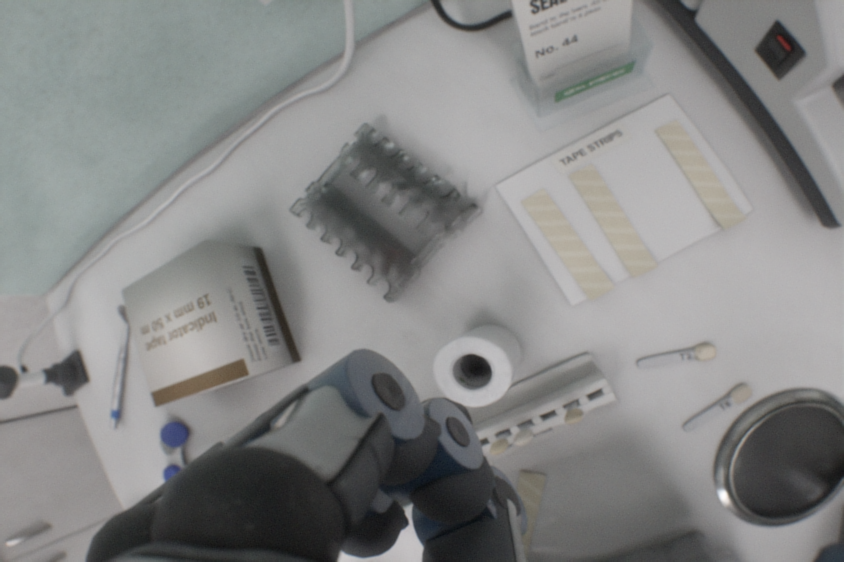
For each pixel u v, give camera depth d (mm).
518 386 282
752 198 245
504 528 101
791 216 237
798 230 236
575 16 208
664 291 262
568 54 240
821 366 229
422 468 83
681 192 256
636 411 264
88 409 420
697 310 255
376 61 322
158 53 240
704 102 254
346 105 328
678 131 255
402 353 310
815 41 144
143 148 323
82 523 927
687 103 257
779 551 227
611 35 230
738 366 246
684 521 251
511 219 290
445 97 305
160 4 204
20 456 868
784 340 238
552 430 274
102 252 404
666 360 257
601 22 217
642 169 263
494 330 259
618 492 265
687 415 255
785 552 226
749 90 222
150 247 387
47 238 356
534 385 279
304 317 333
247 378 322
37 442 941
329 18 286
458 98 302
